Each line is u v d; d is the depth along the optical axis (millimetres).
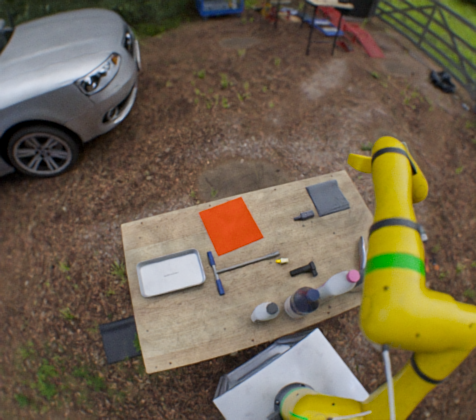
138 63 2130
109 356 1464
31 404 1210
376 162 622
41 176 2055
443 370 397
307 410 548
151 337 839
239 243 1026
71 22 1854
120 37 1896
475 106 3066
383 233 484
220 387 1008
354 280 741
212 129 2471
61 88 1526
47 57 1547
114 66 1812
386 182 565
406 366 486
